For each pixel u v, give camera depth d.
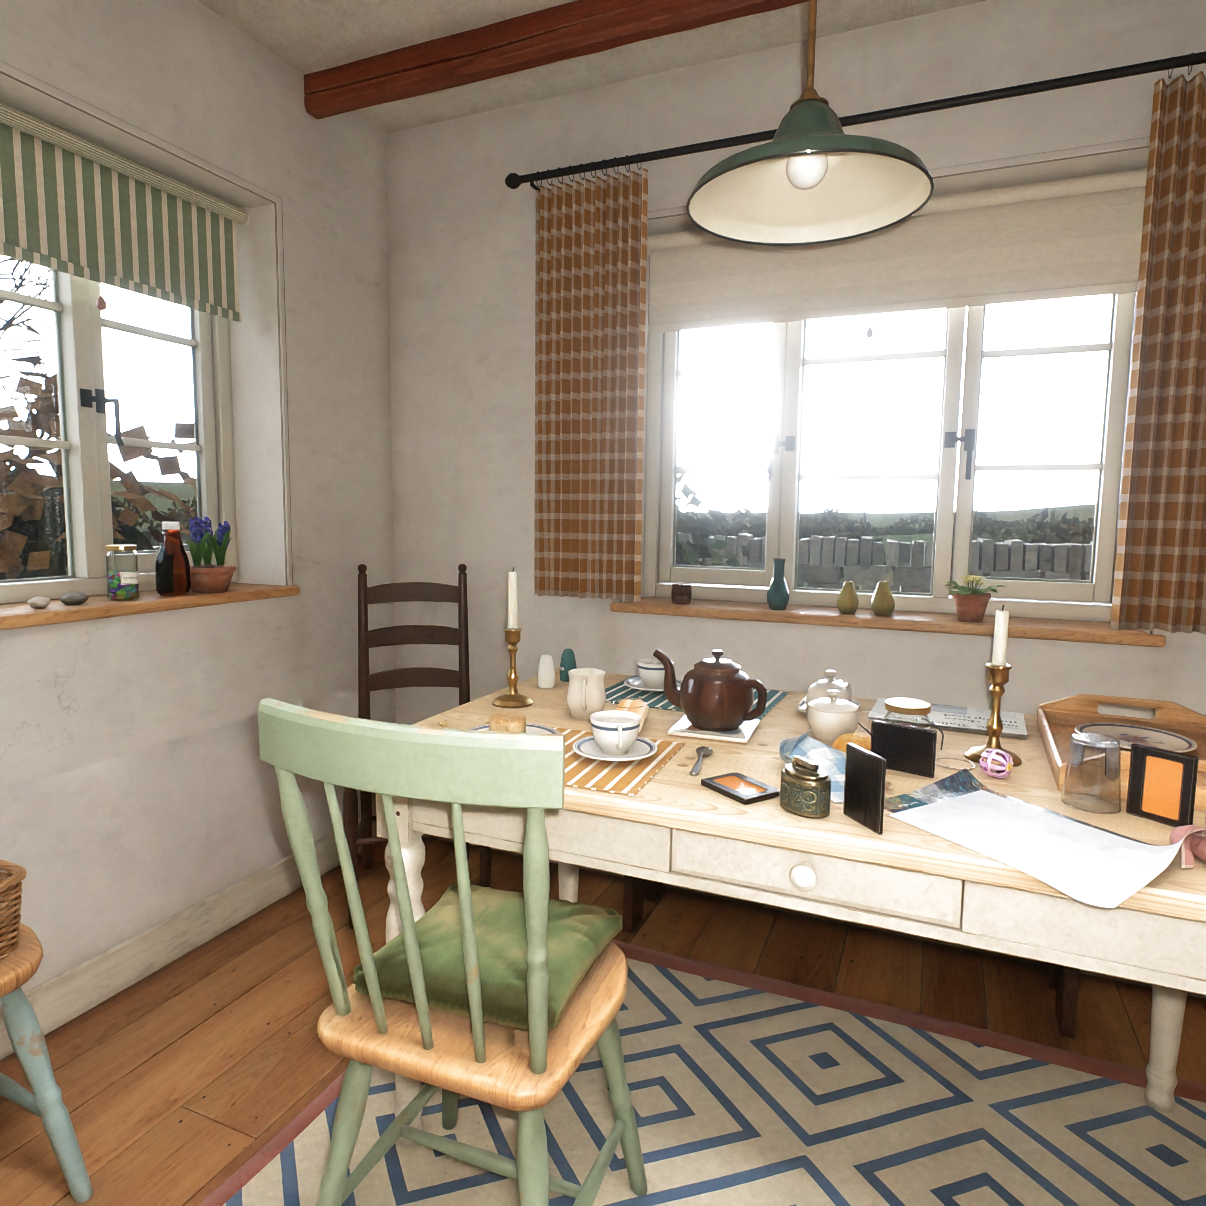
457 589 2.595
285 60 2.229
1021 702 2.047
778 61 2.140
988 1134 1.492
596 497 2.353
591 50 1.991
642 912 2.278
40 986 1.737
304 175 2.328
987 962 2.082
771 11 1.987
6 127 1.704
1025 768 1.308
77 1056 1.684
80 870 1.817
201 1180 1.374
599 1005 1.150
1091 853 0.974
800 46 2.114
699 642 2.379
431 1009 1.140
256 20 2.049
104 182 1.906
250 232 2.285
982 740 1.471
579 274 2.323
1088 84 1.869
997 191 2.040
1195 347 1.734
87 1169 1.395
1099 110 1.865
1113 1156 1.444
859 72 2.062
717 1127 1.501
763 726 1.550
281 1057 1.686
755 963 2.064
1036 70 1.907
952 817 1.086
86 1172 1.337
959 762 1.336
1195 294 1.738
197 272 2.154
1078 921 0.964
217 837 2.166
